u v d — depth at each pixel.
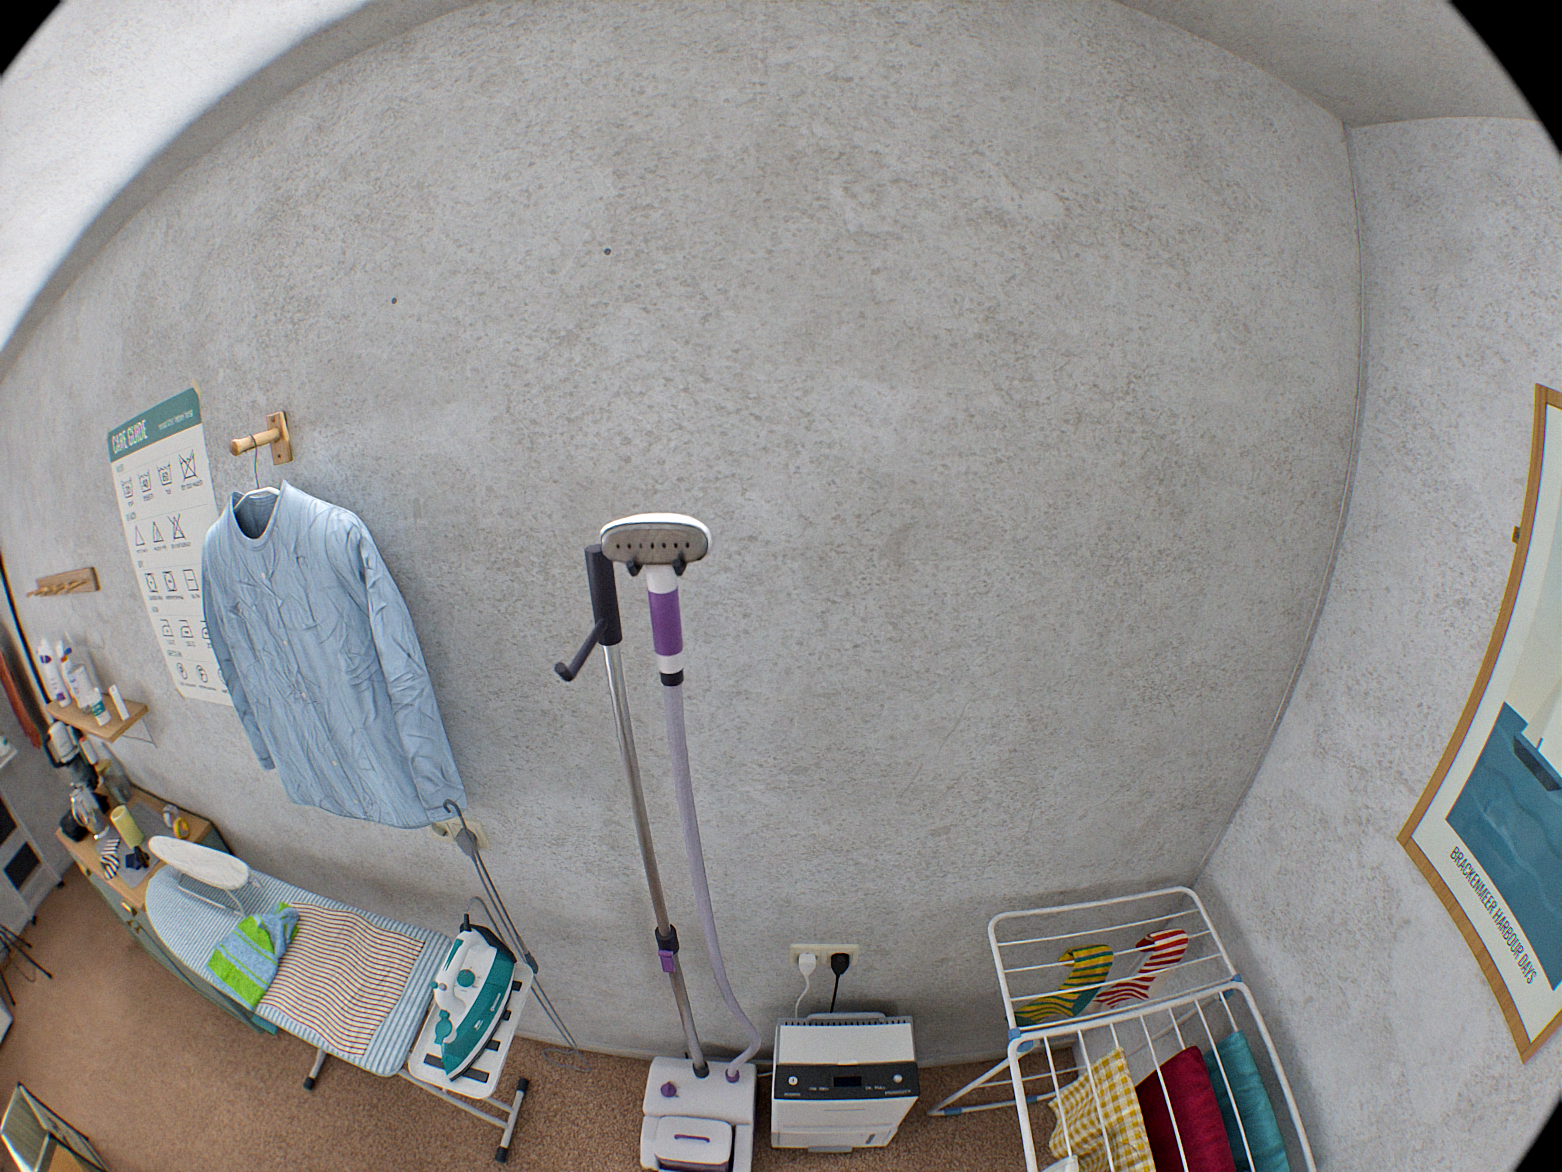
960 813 0.923
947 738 0.854
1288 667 0.756
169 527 0.777
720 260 0.585
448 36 0.421
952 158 0.504
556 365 0.649
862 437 0.669
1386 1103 0.247
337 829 1.109
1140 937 1.107
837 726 0.855
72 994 0.843
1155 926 1.088
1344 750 0.623
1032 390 0.623
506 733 0.910
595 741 0.901
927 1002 1.230
